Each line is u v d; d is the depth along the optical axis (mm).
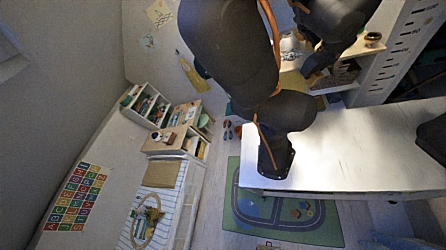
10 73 390
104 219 1112
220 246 1104
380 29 552
